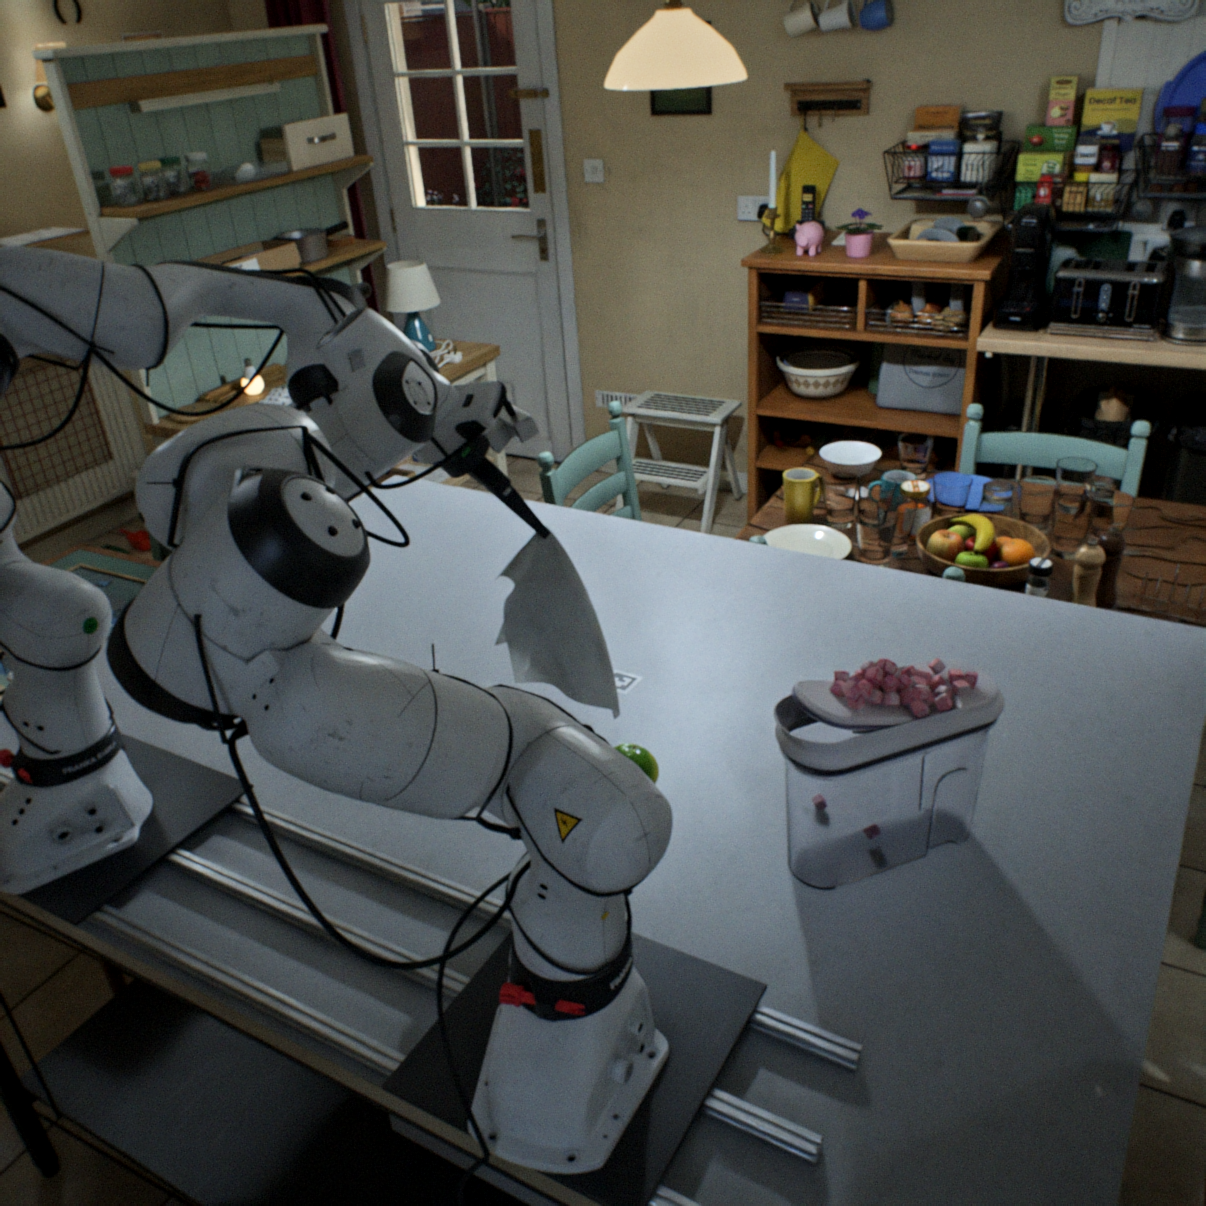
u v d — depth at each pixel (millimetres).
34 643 1260
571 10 4007
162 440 3214
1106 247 3506
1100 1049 1112
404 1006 1214
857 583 1985
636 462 4355
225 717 806
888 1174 1011
